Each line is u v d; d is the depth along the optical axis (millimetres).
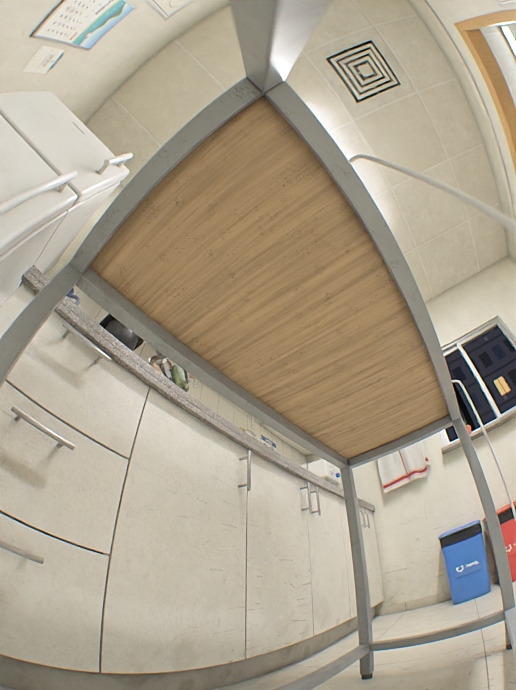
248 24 75
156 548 472
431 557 1229
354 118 1555
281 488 979
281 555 768
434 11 676
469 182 1759
